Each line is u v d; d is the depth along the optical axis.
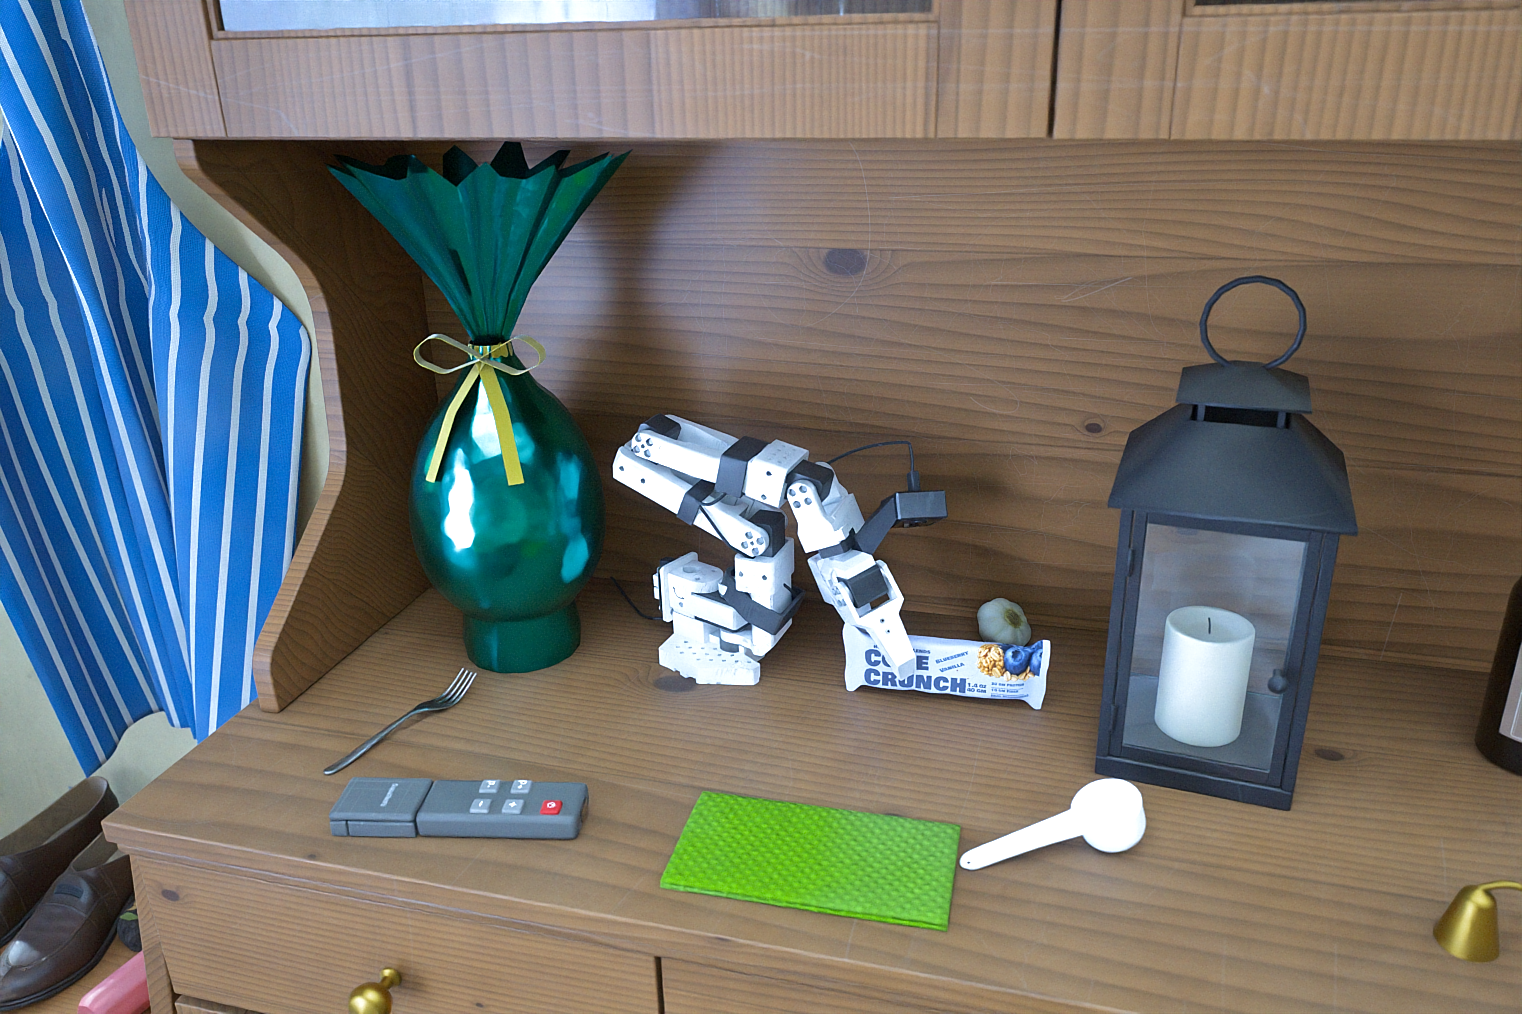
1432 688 0.935
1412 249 0.854
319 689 0.972
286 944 0.823
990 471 1.005
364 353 1.008
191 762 0.878
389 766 0.867
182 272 1.100
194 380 1.125
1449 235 0.845
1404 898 0.715
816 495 0.887
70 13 1.034
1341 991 0.648
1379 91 0.582
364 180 0.830
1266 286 0.891
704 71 0.667
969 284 0.951
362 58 0.721
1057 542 1.013
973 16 0.619
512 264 0.878
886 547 1.059
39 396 1.169
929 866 0.741
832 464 1.043
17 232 1.104
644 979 0.740
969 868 0.745
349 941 0.803
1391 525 0.931
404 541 1.093
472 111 0.714
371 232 1.003
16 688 1.474
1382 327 0.879
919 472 1.023
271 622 0.935
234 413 1.152
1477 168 0.824
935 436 1.007
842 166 0.943
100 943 1.273
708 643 0.998
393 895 0.761
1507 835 0.767
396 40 0.710
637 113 0.687
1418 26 0.567
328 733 0.910
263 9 0.853
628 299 1.037
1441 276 0.856
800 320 1.001
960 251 0.943
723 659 0.972
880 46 0.637
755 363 1.027
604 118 0.693
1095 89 0.616
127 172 1.079
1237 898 0.718
